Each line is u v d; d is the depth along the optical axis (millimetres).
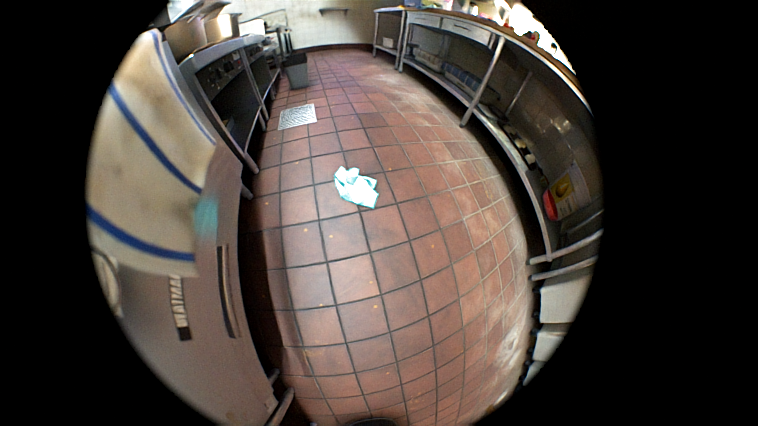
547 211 258
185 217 121
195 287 137
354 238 522
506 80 501
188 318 86
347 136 755
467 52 733
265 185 626
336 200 590
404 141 743
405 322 373
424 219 547
